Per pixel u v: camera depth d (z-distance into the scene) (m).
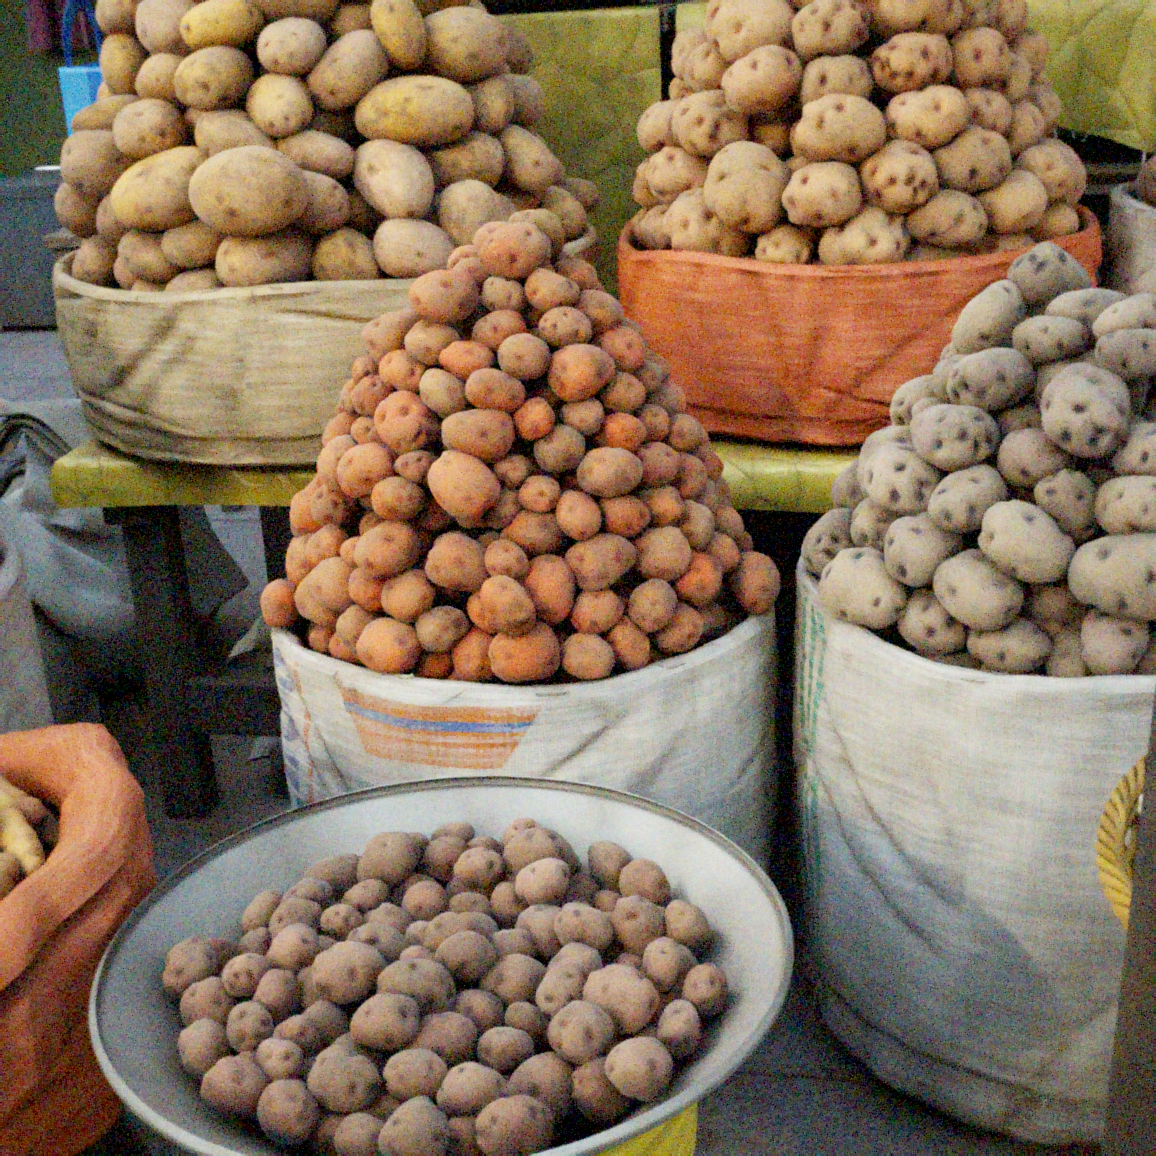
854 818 1.360
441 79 1.680
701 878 1.069
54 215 4.898
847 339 1.620
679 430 1.393
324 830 1.141
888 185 1.587
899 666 1.276
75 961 0.989
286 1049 0.891
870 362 1.624
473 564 1.300
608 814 1.139
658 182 1.730
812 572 1.455
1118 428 1.211
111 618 2.042
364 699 1.335
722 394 1.703
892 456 1.315
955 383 1.303
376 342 1.370
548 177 1.776
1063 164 1.672
